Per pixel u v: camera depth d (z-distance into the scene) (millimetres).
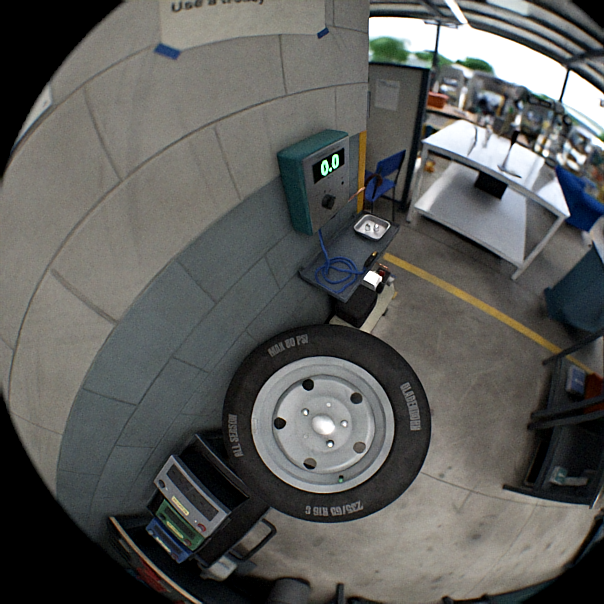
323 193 589
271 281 722
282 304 857
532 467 794
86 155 114
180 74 169
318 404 660
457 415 1188
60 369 136
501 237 1787
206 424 688
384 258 1913
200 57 172
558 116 916
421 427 552
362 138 742
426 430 551
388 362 666
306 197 542
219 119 294
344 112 577
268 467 483
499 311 1608
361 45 418
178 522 267
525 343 1432
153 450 420
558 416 884
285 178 515
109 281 240
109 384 266
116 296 262
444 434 1126
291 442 573
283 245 688
